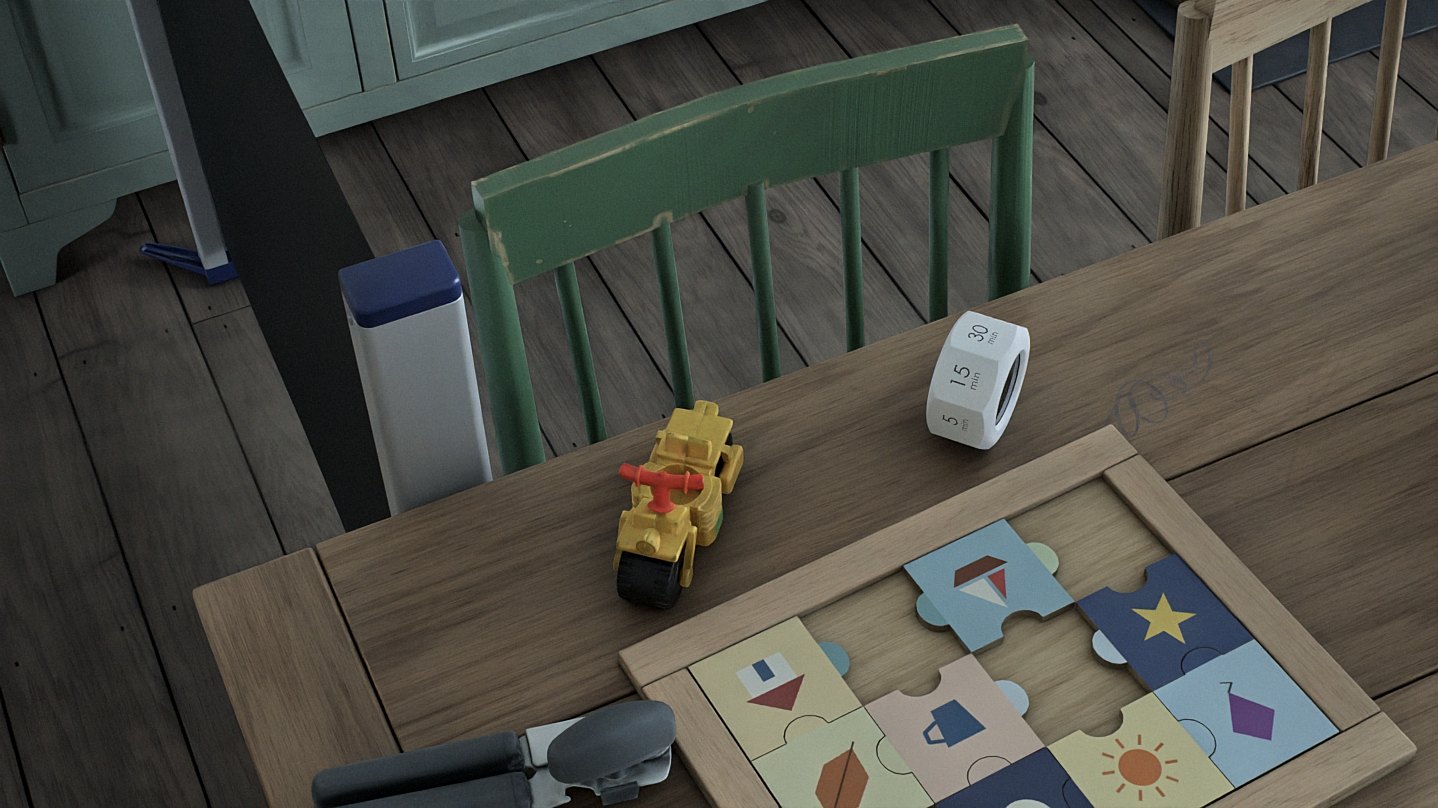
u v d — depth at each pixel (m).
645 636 1.128
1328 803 1.039
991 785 1.044
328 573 1.164
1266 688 1.081
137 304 2.400
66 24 2.200
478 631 1.133
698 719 1.075
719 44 2.717
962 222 2.464
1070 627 1.119
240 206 1.996
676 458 1.155
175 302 2.400
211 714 1.998
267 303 2.077
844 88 1.265
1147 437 1.220
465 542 1.177
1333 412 1.232
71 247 2.471
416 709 1.098
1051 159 2.539
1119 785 1.042
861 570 1.141
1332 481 1.193
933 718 1.073
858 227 1.346
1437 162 1.386
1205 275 1.315
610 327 2.354
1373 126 1.503
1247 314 1.290
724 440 1.163
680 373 1.356
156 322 2.378
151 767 1.958
